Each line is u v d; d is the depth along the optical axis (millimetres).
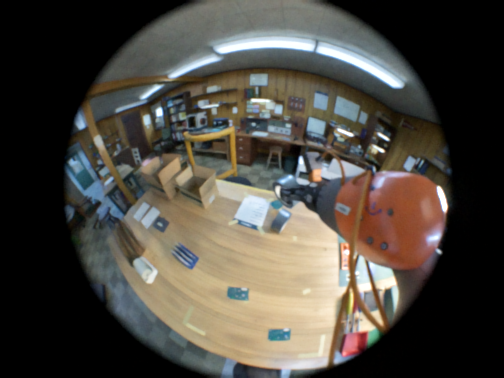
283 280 348
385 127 1357
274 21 268
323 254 422
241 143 2270
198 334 133
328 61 739
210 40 484
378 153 1813
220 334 154
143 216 487
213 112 2550
